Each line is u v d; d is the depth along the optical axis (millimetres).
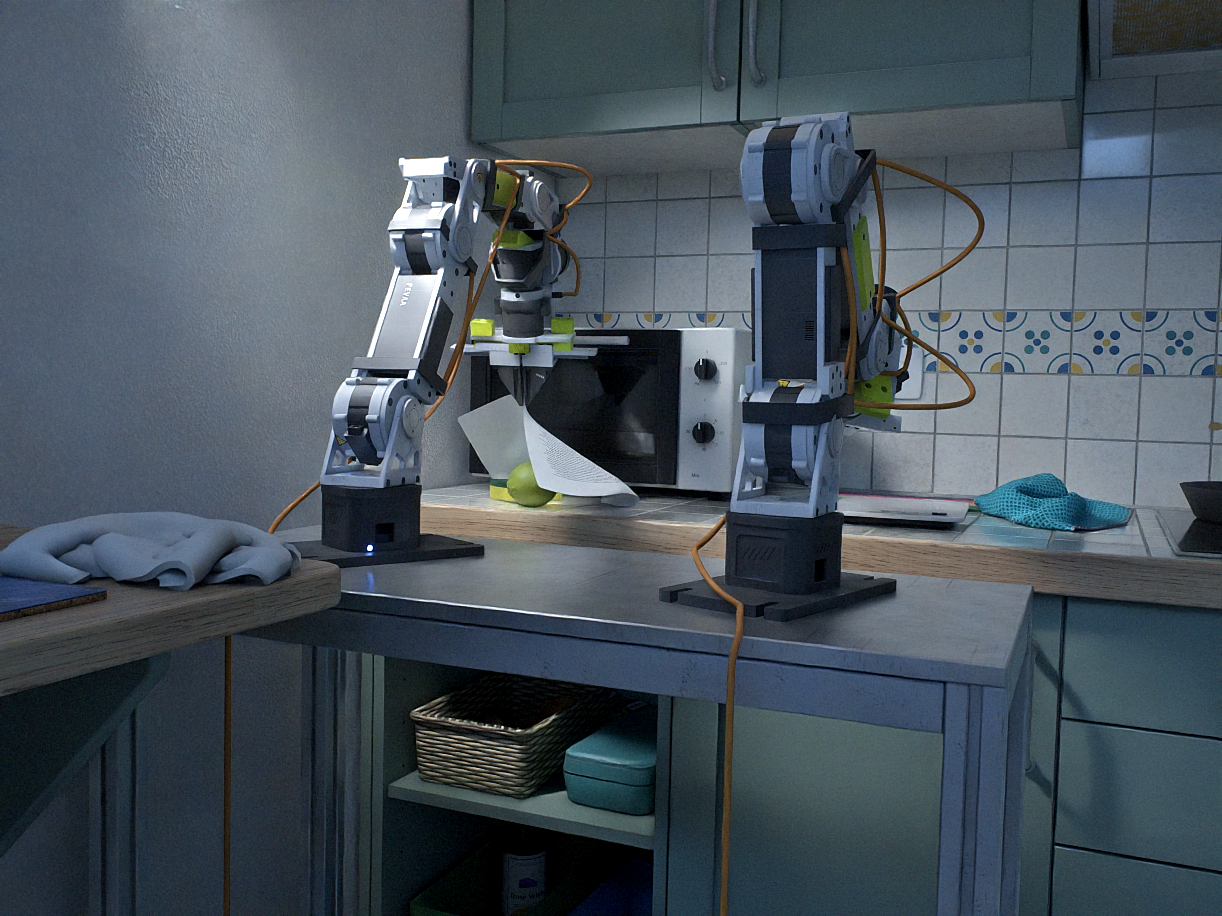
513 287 1494
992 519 1497
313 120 1450
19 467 1078
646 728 1640
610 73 1686
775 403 968
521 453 1638
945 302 1807
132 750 1116
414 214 1248
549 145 1790
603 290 2050
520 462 1645
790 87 1570
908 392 1828
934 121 1572
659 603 952
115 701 826
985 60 1465
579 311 2069
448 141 1748
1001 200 1766
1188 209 1662
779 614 888
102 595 719
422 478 1724
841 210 975
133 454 1205
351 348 1546
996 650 806
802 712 818
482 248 1858
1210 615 1151
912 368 1824
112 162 1162
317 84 1454
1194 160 1656
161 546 816
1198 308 1663
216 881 1351
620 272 2032
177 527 864
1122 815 1193
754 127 1635
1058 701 1233
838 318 995
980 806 769
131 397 1199
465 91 1787
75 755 846
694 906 1395
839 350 1004
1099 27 1465
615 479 1557
